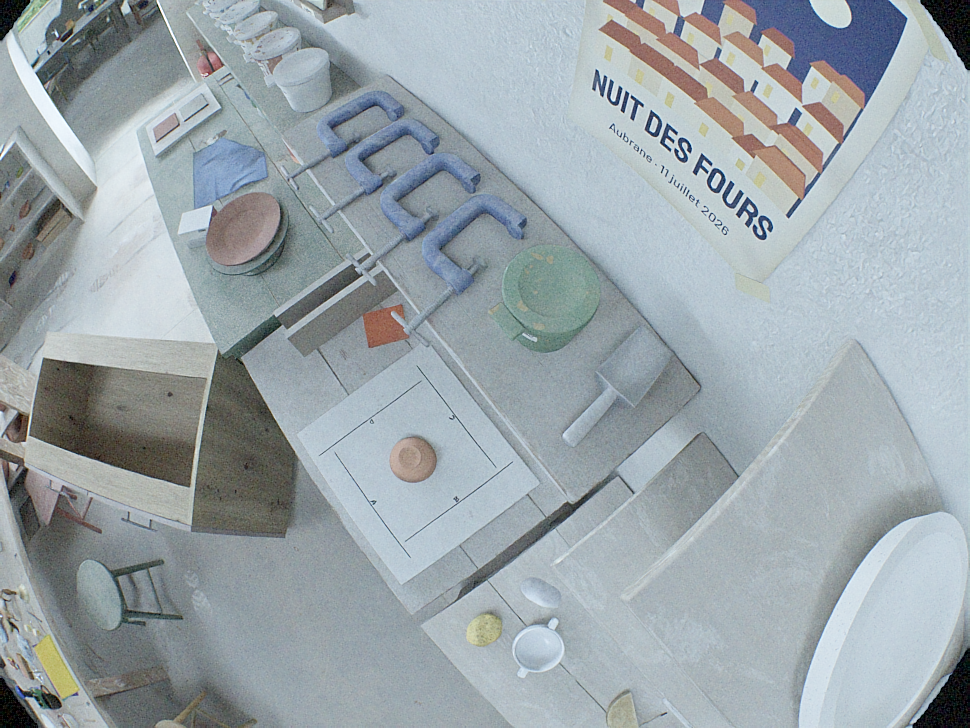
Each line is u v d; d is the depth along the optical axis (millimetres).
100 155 2715
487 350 620
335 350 1234
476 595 1043
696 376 605
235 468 1395
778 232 347
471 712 1639
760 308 425
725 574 271
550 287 544
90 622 1676
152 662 1644
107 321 2230
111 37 3561
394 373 1196
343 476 1119
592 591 597
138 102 2888
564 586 1045
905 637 216
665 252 511
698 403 638
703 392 611
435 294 645
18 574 1057
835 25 170
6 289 2259
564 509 1914
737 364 510
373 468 1124
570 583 602
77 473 1151
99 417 1561
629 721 886
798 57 218
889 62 150
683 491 635
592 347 619
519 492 1102
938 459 266
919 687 161
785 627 253
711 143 352
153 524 1885
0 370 1523
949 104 120
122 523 1878
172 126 1457
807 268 340
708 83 309
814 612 254
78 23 2701
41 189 2124
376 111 759
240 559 1850
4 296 2216
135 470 1496
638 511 629
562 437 564
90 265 2364
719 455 649
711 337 528
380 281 1189
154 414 1565
